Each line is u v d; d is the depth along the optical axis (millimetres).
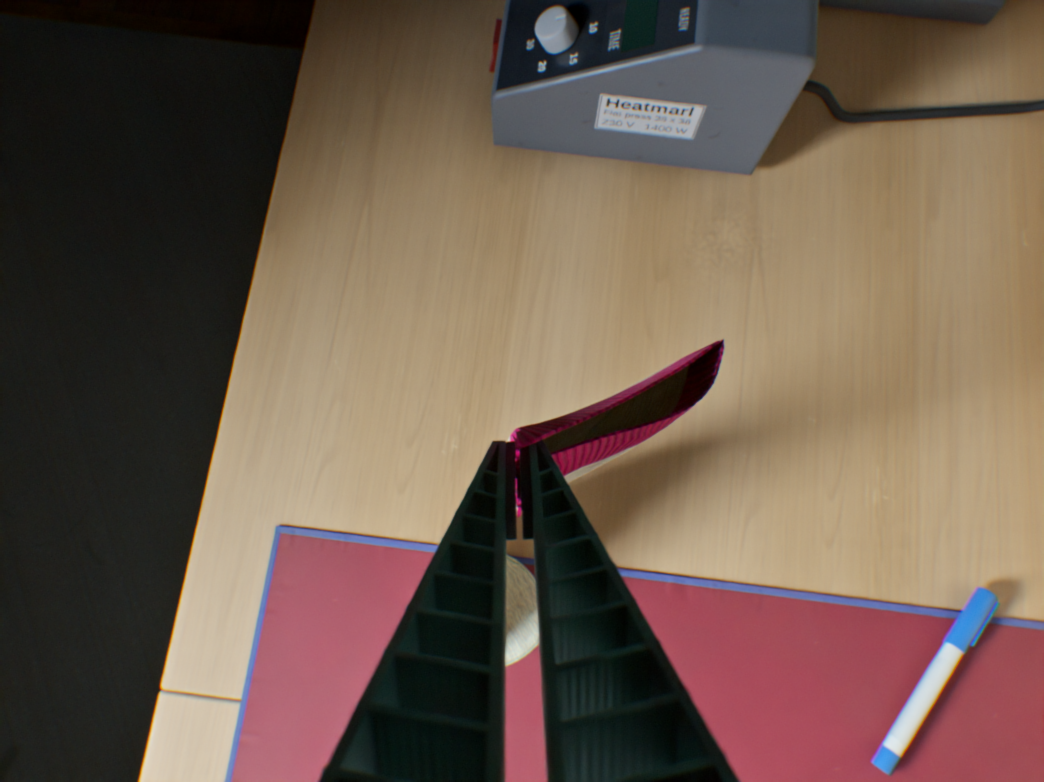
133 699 1297
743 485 540
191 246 1497
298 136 601
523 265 577
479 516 134
